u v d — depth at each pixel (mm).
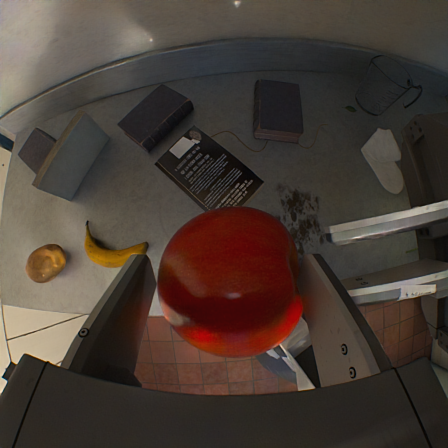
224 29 327
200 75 436
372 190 367
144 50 356
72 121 324
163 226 386
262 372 1095
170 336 1172
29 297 383
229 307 69
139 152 416
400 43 286
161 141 416
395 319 1065
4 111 381
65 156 338
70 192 398
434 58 285
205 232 84
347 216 363
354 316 52
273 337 73
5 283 394
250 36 346
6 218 424
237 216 87
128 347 63
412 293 62
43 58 290
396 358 1009
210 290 71
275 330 72
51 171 323
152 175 404
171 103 387
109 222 395
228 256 74
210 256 76
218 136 408
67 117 457
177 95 390
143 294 81
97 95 437
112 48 330
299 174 383
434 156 62
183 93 435
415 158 79
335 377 50
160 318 1195
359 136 388
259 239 78
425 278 60
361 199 366
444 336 61
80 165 389
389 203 360
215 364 1125
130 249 359
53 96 391
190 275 76
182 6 266
